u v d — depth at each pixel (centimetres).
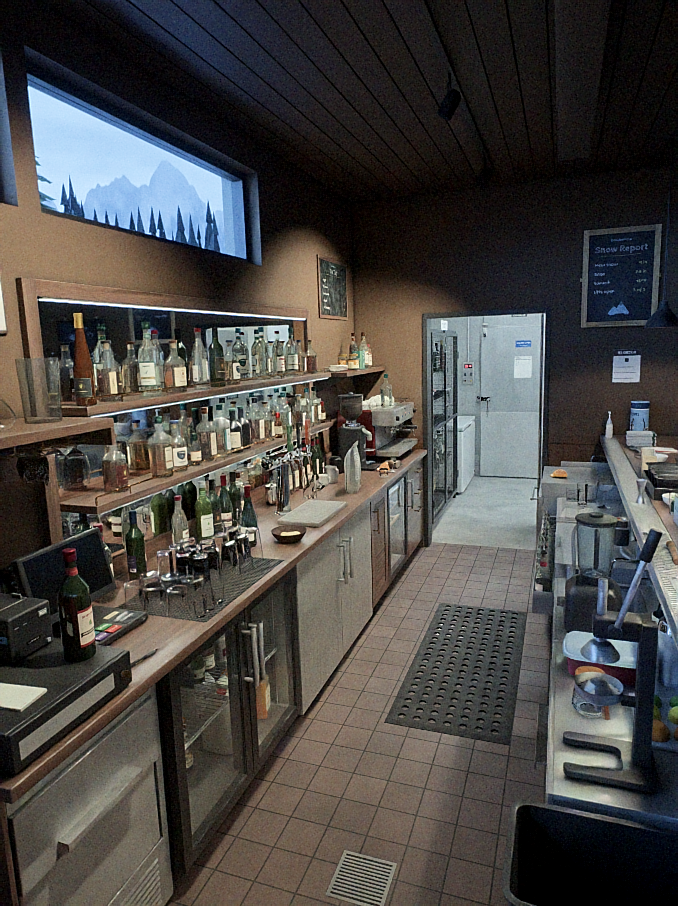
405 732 297.0
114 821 180.0
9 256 208.8
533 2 229.3
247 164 362.4
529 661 358.9
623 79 300.3
